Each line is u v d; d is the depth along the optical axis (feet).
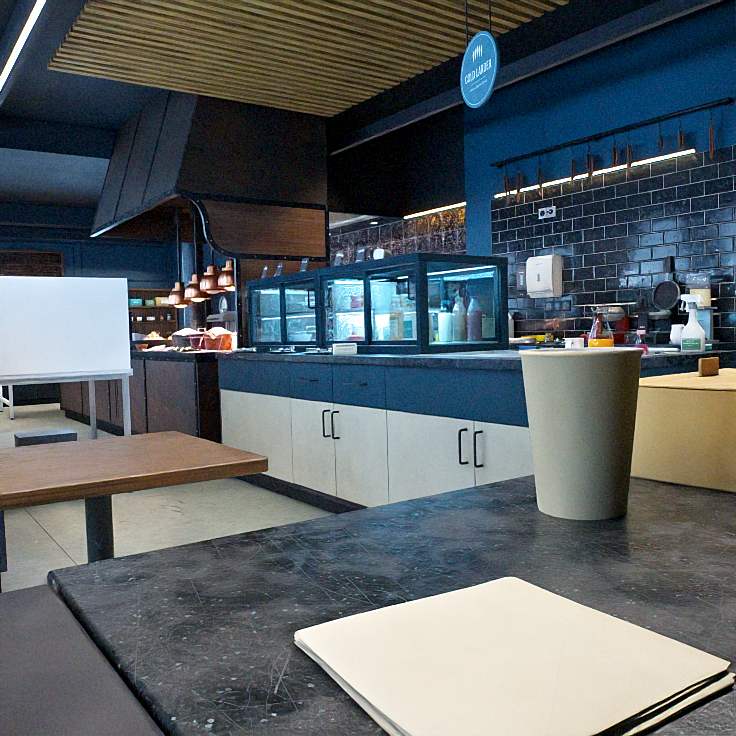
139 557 1.271
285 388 13.936
